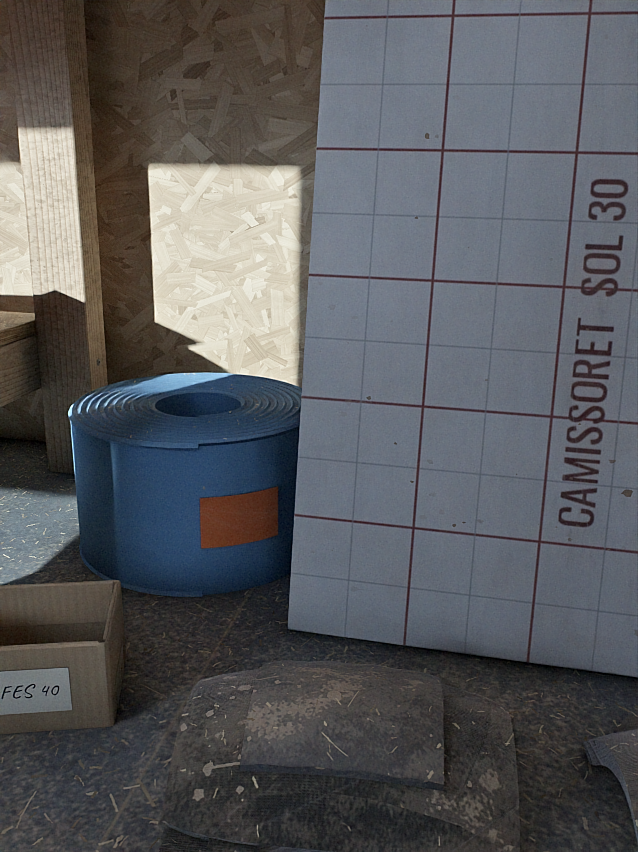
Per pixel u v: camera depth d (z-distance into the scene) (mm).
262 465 721
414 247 623
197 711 504
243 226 971
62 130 889
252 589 751
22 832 472
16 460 1066
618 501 610
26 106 889
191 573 731
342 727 474
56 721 555
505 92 597
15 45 871
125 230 1005
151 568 733
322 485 657
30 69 876
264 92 918
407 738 469
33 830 473
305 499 661
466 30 599
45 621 624
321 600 667
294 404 818
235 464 707
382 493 647
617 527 612
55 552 815
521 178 601
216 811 460
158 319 1032
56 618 625
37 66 873
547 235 601
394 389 637
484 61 598
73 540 842
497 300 613
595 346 602
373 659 647
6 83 981
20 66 877
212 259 992
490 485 629
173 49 926
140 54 936
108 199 998
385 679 507
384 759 462
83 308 949
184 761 481
